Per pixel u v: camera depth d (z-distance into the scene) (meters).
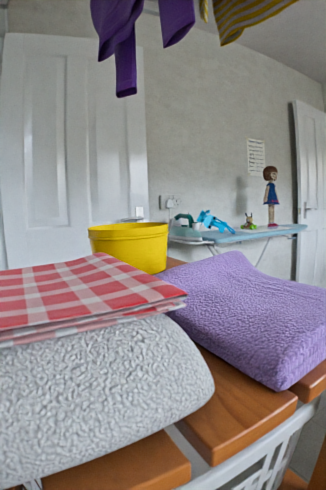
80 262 0.264
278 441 0.222
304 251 2.316
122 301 0.154
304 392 0.156
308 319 0.199
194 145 1.760
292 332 0.185
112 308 0.143
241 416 0.136
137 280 0.194
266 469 0.242
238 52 1.864
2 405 0.093
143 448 0.117
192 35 1.649
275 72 2.089
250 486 0.232
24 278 0.220
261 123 2.048
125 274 0.210
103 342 0.133
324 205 2.458
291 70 2.198
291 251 2.402
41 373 0.111
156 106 1.594
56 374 0.112
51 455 0.089
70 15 1.248
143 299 0.155
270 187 1.689
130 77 0.414
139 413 0.112
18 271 0.236
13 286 0.196
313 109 2.233
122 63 0.414
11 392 0.099
